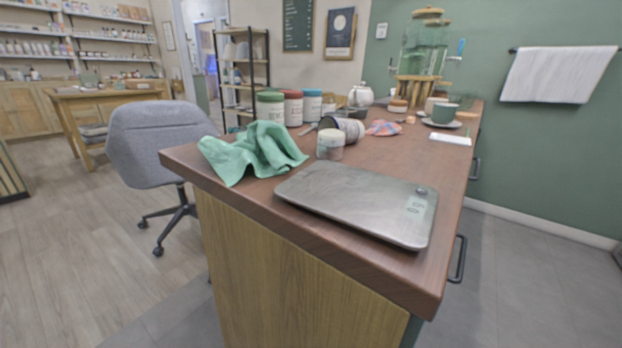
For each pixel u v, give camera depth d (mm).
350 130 570
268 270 390
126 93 2453
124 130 1033
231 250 456
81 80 2525
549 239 1671
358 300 277
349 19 2113
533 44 1494
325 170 418
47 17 3261
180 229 1647
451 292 1247
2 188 1803
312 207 308
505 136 1726
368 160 518
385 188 362
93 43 3704
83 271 1297
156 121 1070
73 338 986
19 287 1195
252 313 494
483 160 1857
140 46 4200
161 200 1982
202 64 6450
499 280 1329
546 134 1590
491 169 1844
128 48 4072
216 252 508
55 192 2047
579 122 1480
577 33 1373
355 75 2273
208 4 5433
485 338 1037
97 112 3708
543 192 1696
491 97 1704
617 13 1269
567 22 1383
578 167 1547
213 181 410
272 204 343
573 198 1609
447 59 1546
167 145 1147
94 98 2290
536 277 1356
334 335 332
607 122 1411
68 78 3392
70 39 3494
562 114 1514
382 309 258
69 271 1294
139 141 1080
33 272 1281
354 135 584
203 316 1088
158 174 1200
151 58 4211
